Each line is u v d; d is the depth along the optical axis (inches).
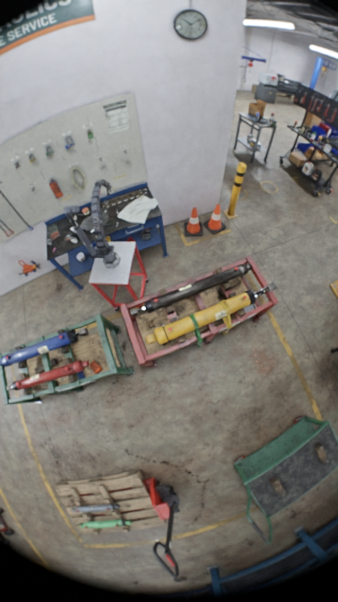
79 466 64.88
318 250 113.43
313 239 117.15
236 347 90.47
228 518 53.11
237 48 39.91
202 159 87.03
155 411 78.75
